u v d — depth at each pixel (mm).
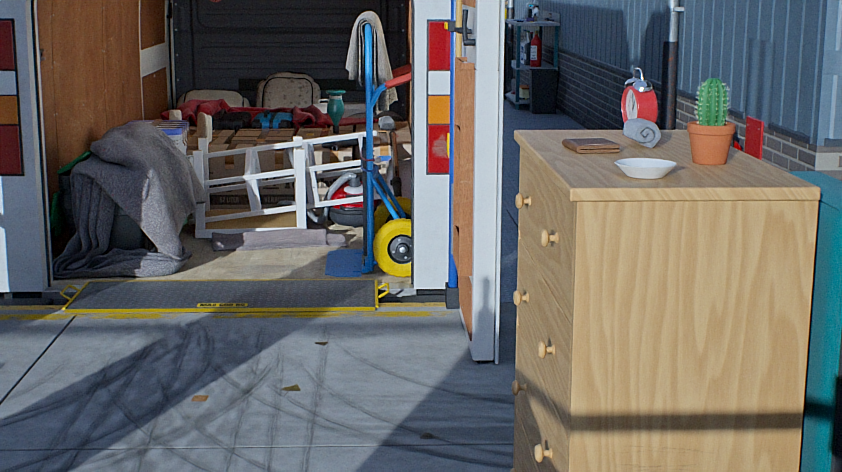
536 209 2558
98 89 6633
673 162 2175
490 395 3854
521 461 2832
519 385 2739
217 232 6113
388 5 9217
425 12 4929
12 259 5069
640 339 2117
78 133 6165
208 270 5478
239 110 8227
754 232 2085
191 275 5386
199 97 9038
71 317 4717
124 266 5303
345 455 3367
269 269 5501
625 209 2067
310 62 9282
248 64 9270
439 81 4976
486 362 4184
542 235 2264
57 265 5274
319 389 3904
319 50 9278
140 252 5374
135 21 7677
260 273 5426
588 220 2068
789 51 5514
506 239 6149
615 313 2105
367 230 5379
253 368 4111
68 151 5955
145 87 8233
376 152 6986
